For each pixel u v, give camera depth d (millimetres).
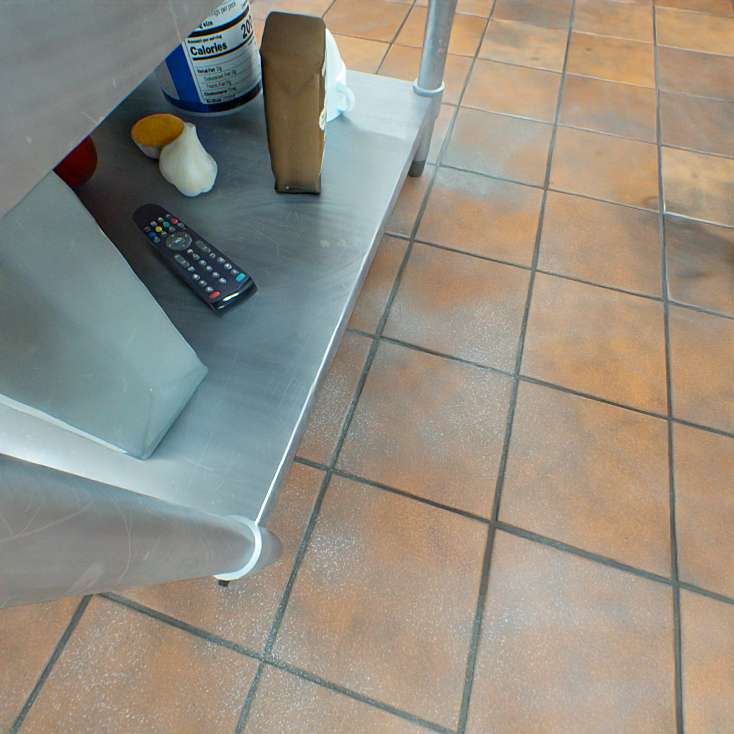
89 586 119
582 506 449
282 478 342
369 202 471
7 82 65
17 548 86
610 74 858
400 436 486
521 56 888
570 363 533
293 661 382
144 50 88
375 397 509
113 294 226
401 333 553
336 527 438
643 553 428
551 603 406
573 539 434
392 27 940
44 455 330
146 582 157
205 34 463
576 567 421
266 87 362
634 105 806
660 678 378
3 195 69
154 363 284
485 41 915
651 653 387
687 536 436
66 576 105
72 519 103
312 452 477
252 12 969
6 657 382
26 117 69
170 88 522
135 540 132
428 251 622
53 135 75
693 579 417
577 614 402
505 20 966
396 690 373
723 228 650
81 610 402
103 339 232
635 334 555
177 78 504
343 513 444
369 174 493
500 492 459
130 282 236
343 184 485
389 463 471
